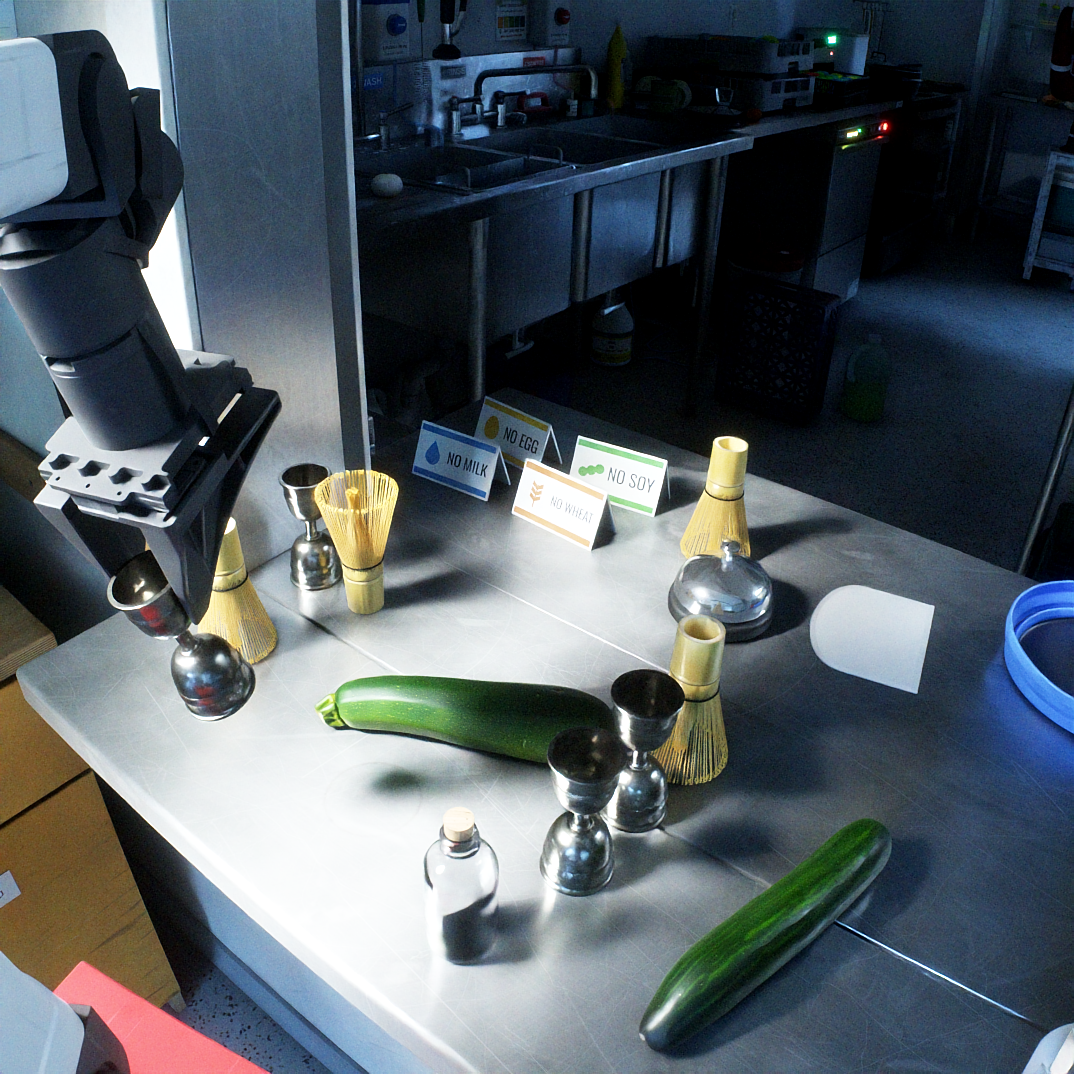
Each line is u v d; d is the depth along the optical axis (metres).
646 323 3.761
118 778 0.591
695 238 2.823
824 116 3.397
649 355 3.617
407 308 2.250
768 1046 0.443
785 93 3.264
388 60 2.440
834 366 3.597
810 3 4.321
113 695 0.650
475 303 2.051
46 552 1.107
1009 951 0.485
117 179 0.331
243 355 0.701
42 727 0.963
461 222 1.891
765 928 0.462
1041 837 0.555
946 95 4.529
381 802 0.580
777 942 0.459
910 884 0.528
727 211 3.869
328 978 0.494
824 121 3.412
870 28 4.870
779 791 0.593
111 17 0.567
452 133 2.557
